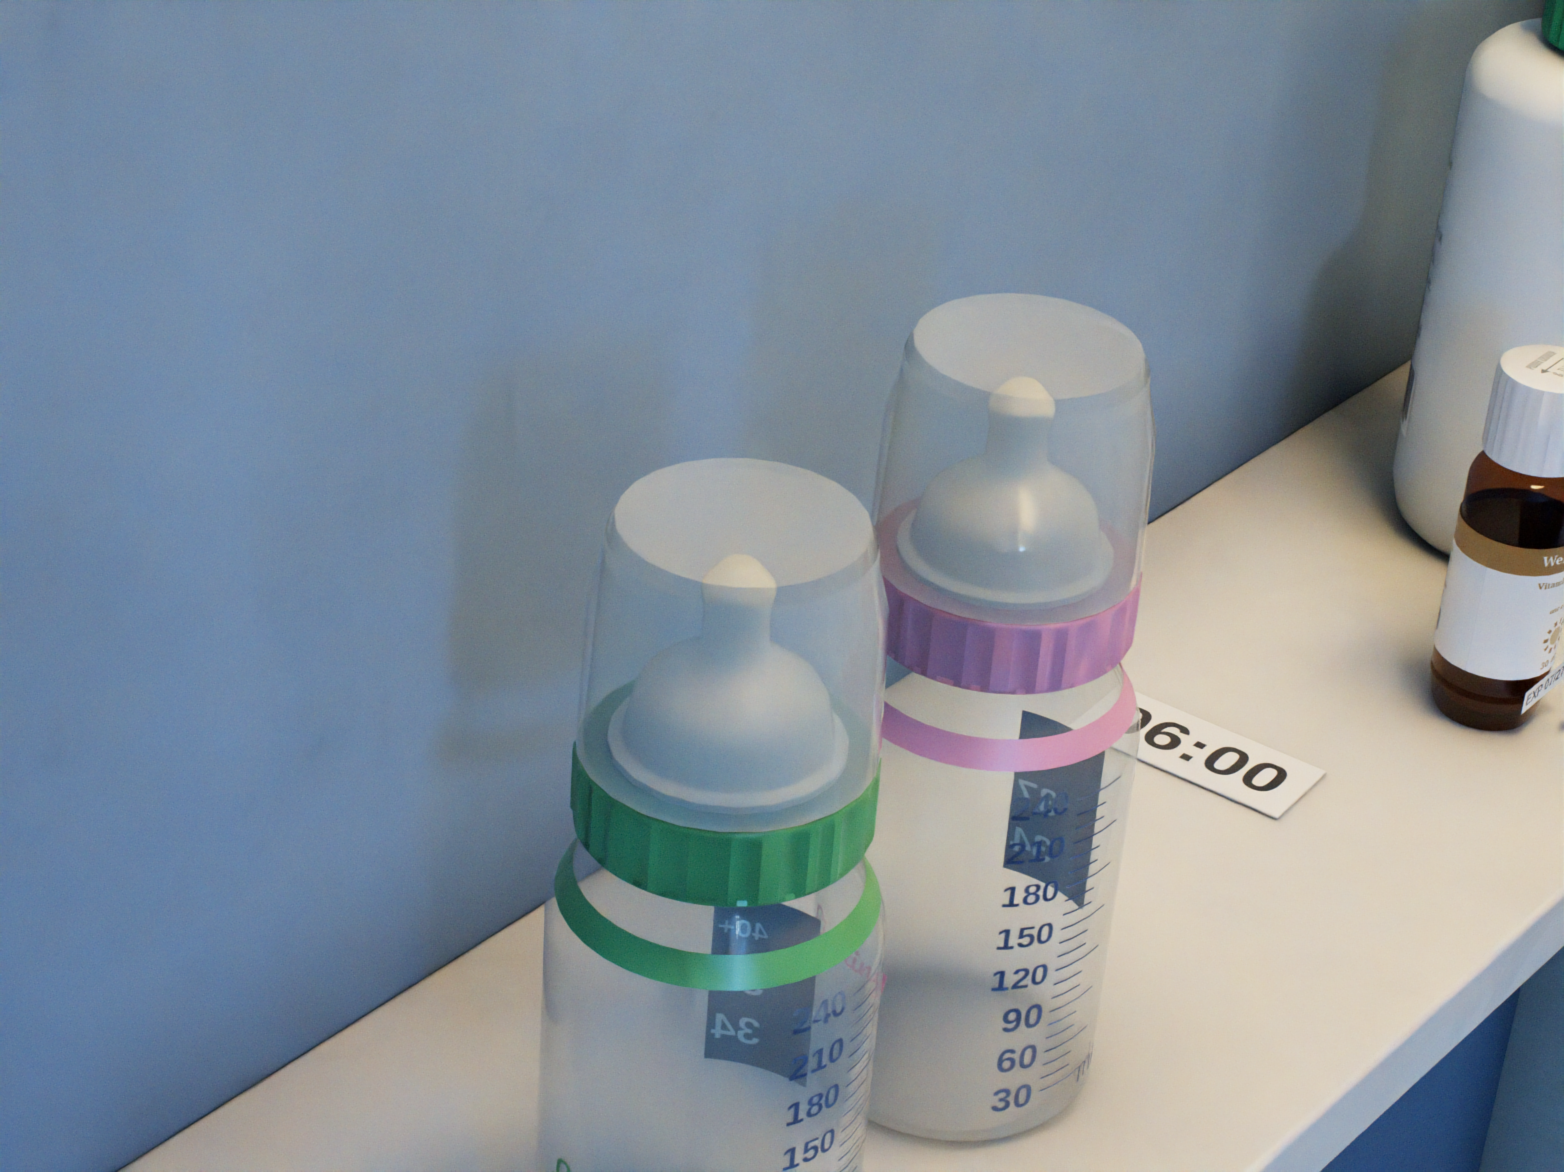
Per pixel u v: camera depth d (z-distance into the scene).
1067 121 0.802
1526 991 1.348
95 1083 0.650
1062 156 0.806
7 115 0.537
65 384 0.571
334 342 0.622
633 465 0.714
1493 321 0.867
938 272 0.782
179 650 0.620
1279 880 0.776
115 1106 0.658
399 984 0.719
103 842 0.624
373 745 0.679
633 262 0.686
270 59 0.580
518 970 0.728
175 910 0.649
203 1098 0.679
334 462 0.635
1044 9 0.774
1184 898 0.767
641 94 0.666
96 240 0.563
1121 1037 0.721
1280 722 0.834
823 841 0.569
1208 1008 0.732
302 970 0.689
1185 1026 0.726
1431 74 0.953
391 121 0.611
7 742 0.593
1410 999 0.740
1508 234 0.855
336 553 0.646
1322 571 0.901
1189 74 0.841
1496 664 0.824
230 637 0.631
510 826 0.729
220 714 0.637
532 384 0.675
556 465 0.692
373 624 0.664
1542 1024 1.348
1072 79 0.796
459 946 0.732
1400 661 0.863
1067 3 0.781
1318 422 0.976
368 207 0.615
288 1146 0.674
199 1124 0.678
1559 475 0.798
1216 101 0.857
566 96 0.648
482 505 0.677
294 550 0.636
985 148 0.777
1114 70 0.810
